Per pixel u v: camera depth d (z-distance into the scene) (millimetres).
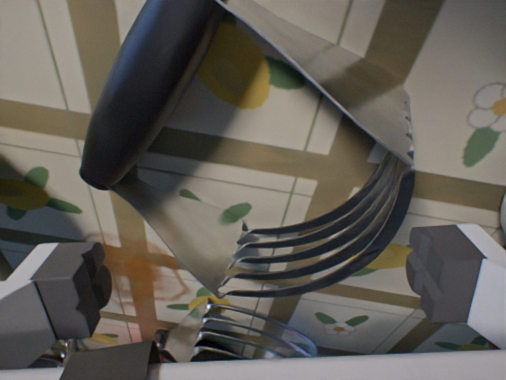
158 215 179
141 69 120
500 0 118
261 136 167
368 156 172
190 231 186
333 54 123
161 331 320
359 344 316
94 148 150
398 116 120
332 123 158
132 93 127
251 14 111
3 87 164
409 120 133
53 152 191
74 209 223
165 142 179
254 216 209
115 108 133
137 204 175
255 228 205
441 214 191
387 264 228
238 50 139
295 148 170
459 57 132
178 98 134
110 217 224
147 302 307
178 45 113
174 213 185
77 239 246
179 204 190
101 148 148
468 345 295
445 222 195
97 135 144
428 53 132
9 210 231
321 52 120
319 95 149
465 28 125
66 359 364
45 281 84
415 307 265
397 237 208
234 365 51
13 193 218
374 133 106
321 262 163
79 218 229
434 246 87
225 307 273
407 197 118
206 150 180
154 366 52
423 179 178
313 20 129
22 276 85
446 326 276
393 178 138
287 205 202
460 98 143
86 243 96
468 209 186
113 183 169
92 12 137
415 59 136
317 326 300
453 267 83
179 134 174
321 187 189
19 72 157
